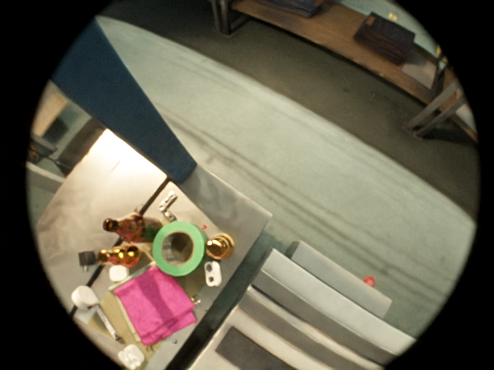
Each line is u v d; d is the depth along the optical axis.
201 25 1.743
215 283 0.442
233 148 1.355
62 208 0.537
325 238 1.173
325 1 1.519
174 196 0.540
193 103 1.469
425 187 1.251
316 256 0.512
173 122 1.424
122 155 0.584
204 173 0.563
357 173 1.289
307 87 1.497
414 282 1.078
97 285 0.475
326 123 1.401
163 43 1.683
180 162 0.481
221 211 0.530
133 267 0.489
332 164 1.309
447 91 0.958
